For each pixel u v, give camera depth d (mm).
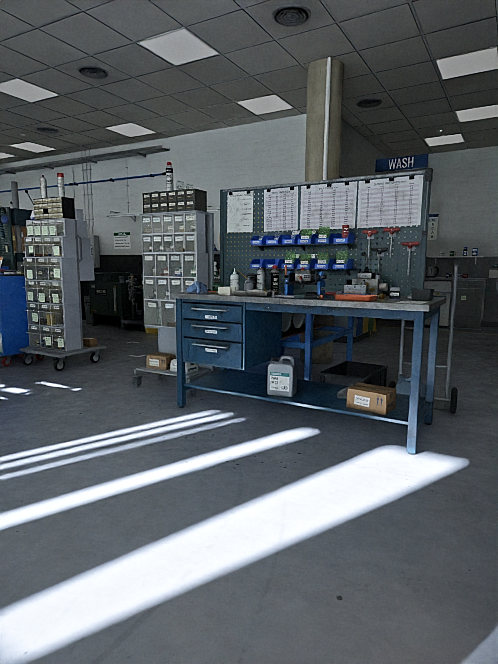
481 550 1833
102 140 7912
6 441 2909
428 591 1600
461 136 7544
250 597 1559
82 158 8391
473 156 8365
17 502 2171
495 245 8364
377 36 4300
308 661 1317
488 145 8136
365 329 6946
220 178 7254
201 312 3368
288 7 3806
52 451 2753
